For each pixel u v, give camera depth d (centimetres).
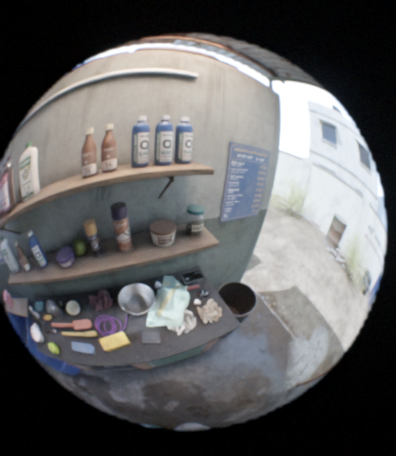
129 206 65.6
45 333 37.7
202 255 104.3
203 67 35.6
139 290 83.7
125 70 24.6
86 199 54.2
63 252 50.0
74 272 48.0
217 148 67.2
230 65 37.6
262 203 103.6
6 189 14.7
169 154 47.3
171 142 45.4
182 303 76.5
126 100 37.9
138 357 50.8
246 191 89.8
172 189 70.3
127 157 53.5
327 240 264.0
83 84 20.3
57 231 52.9
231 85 46.3
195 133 58.9
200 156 66.5
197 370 98.1
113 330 60.7
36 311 46.8
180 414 41.9
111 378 72.0
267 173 90.0
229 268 130.1
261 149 76.7
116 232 55.6
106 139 36.6
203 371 96.8
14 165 19.5
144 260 59.0
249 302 123.6
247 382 77.0
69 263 49.1
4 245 23.0
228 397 62.7
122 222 53.7
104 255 58.7
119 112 40.3
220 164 73.0
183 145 48.3
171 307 76.6
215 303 79.4
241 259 131.2
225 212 91.5
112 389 58.1
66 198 48.8
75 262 52.4
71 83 14.7
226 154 71.0
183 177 69.2
